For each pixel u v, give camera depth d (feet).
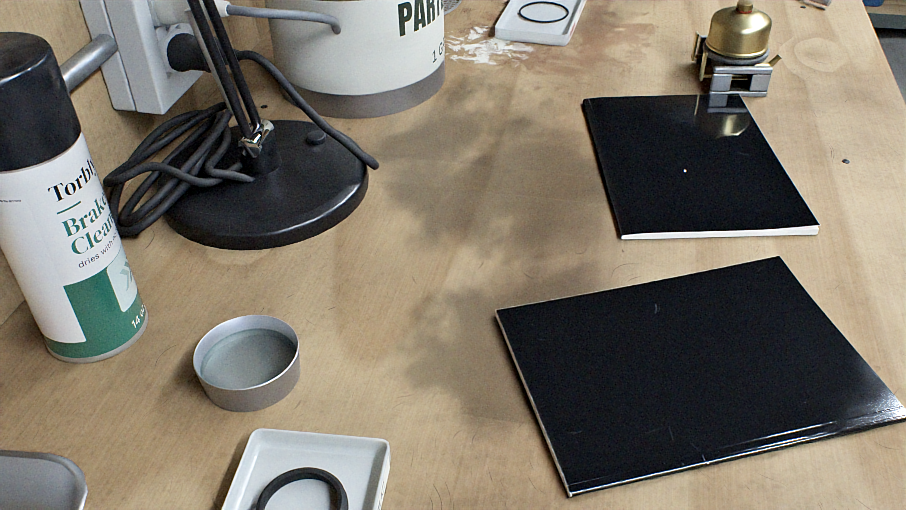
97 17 1.984
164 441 1.573
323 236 2.058
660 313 1.794
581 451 1.514
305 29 2.351
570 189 2.196
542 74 2.712
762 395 1.610
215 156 2.144
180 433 1.587
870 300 1.847
